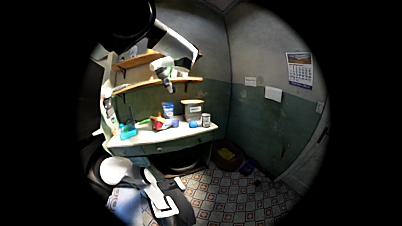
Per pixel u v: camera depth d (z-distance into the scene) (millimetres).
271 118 625
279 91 381
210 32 549
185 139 571
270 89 484
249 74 772
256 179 586
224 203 373
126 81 414
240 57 761
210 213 254
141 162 431
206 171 919
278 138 518
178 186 560
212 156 1092
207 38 613
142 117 702
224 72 1009
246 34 360
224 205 343
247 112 990
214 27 487
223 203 375
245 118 1042
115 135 331
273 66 366
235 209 247
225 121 1392
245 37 420
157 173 552
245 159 1056
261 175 612
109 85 209
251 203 246
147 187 231
